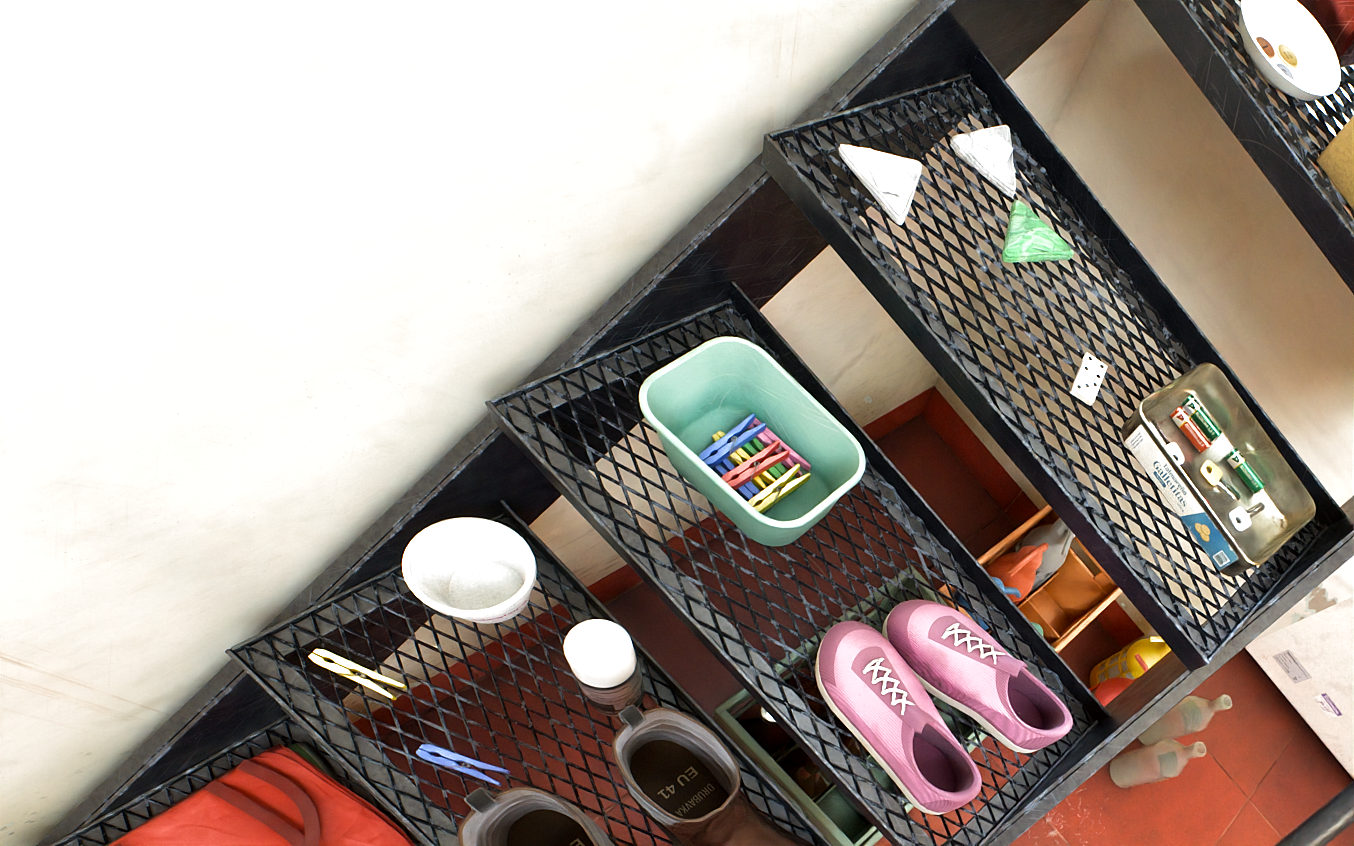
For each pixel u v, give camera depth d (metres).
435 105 0.471
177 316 0.466
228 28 0.376
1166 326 0.771
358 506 0.702
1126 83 0.946
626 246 0.674
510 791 0.570
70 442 0.481
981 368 0.649
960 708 0.745
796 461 0.734
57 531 0.522
